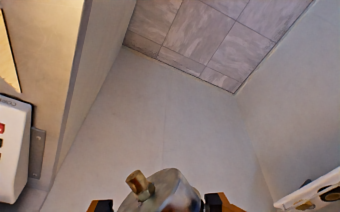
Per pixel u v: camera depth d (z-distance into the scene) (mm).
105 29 425
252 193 812
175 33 1152
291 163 819
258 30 1127
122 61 1084
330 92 775
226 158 895
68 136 486
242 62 1252
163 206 131
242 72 1296
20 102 304
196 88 1236
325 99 784
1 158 330
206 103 1160
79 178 560
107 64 739
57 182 529
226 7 1058
